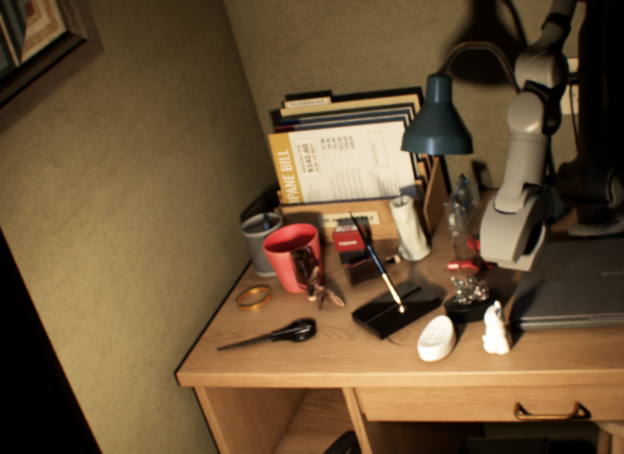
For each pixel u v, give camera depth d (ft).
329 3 6.965
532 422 8.253
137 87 6.185
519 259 5.689
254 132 7.510
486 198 7.178
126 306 5.970
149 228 6.230
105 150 5.864
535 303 5.813
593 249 6.129
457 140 5.820
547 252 6.228
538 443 7.335
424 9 6.784
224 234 7.043
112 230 5.887
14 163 5.148
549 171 7.103
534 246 5.659
